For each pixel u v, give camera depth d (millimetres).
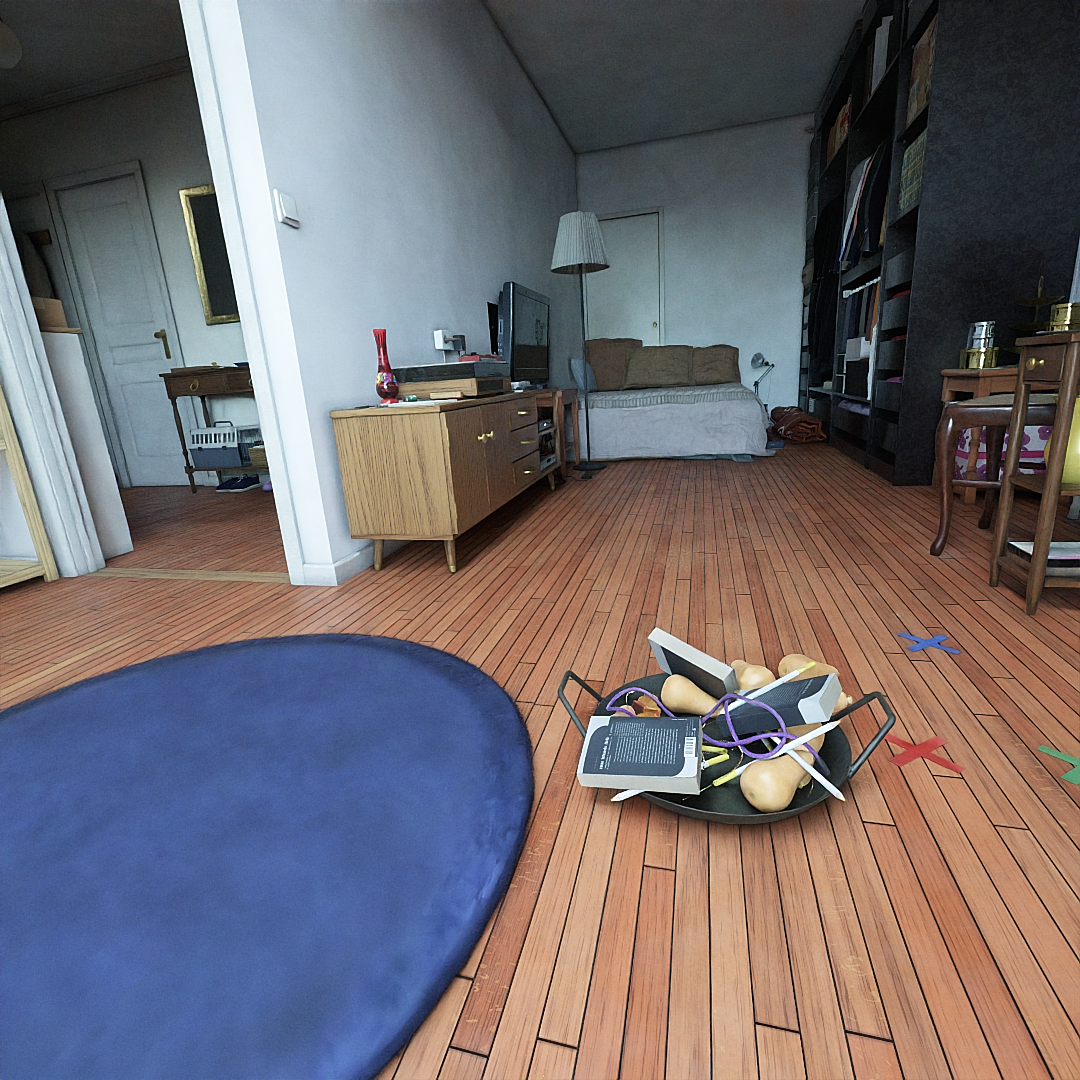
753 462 3635
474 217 3010
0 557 2277
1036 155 2267
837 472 3135
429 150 2510
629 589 1666
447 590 1762
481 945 645
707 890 693
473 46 2980
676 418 3839
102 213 3912
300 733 1034
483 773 895
